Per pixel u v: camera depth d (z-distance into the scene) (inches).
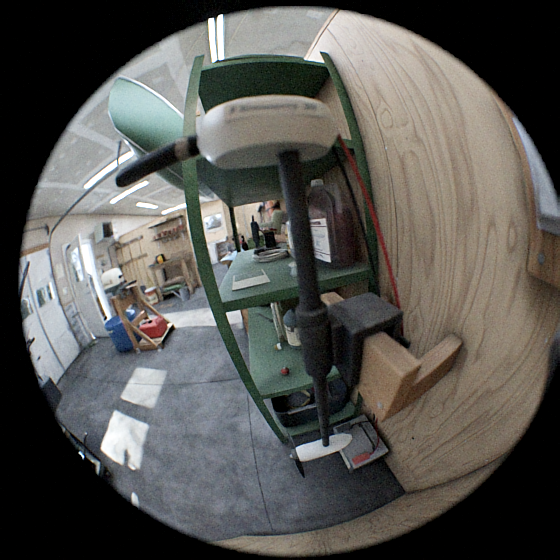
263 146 5.96
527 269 2.55
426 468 7.71
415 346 14.27
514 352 3.48
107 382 35.17
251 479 17.90
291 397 37.11
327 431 15.59
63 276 41.43
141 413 28.69
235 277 23.36
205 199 237.87
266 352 29.87
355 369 10.16
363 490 12.76
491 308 5.97
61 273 39.00
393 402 7.02
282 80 12.33
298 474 19.38
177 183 73.36
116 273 55.78
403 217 13.17
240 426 32.21
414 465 10.13
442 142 6.07
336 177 22.20
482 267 6.55
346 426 23.43
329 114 5.77
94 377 33.88
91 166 28.27
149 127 23.81
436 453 7.58
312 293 9.26
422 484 6.38
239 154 6.24
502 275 4.96
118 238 107.44
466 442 4.57
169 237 136.64
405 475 10.88
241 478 17.84
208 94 11.74
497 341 5.19
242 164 7.60
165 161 5.50
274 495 14.22
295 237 8.40
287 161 7.03
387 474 14.64
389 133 10.25
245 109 4.48
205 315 96.44
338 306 12.08
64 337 32.87
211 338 72.84
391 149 11.10
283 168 7.26
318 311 9.48
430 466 7.28
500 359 4.61
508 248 4.21
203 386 45.37
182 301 125.12
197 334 76.75
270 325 38.53
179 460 18.46
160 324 69.41
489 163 3.46
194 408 36.31
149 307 76.55
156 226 129.16
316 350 10.02
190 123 9.54
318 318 9.39
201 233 13.46
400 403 7.52
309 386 22.20
